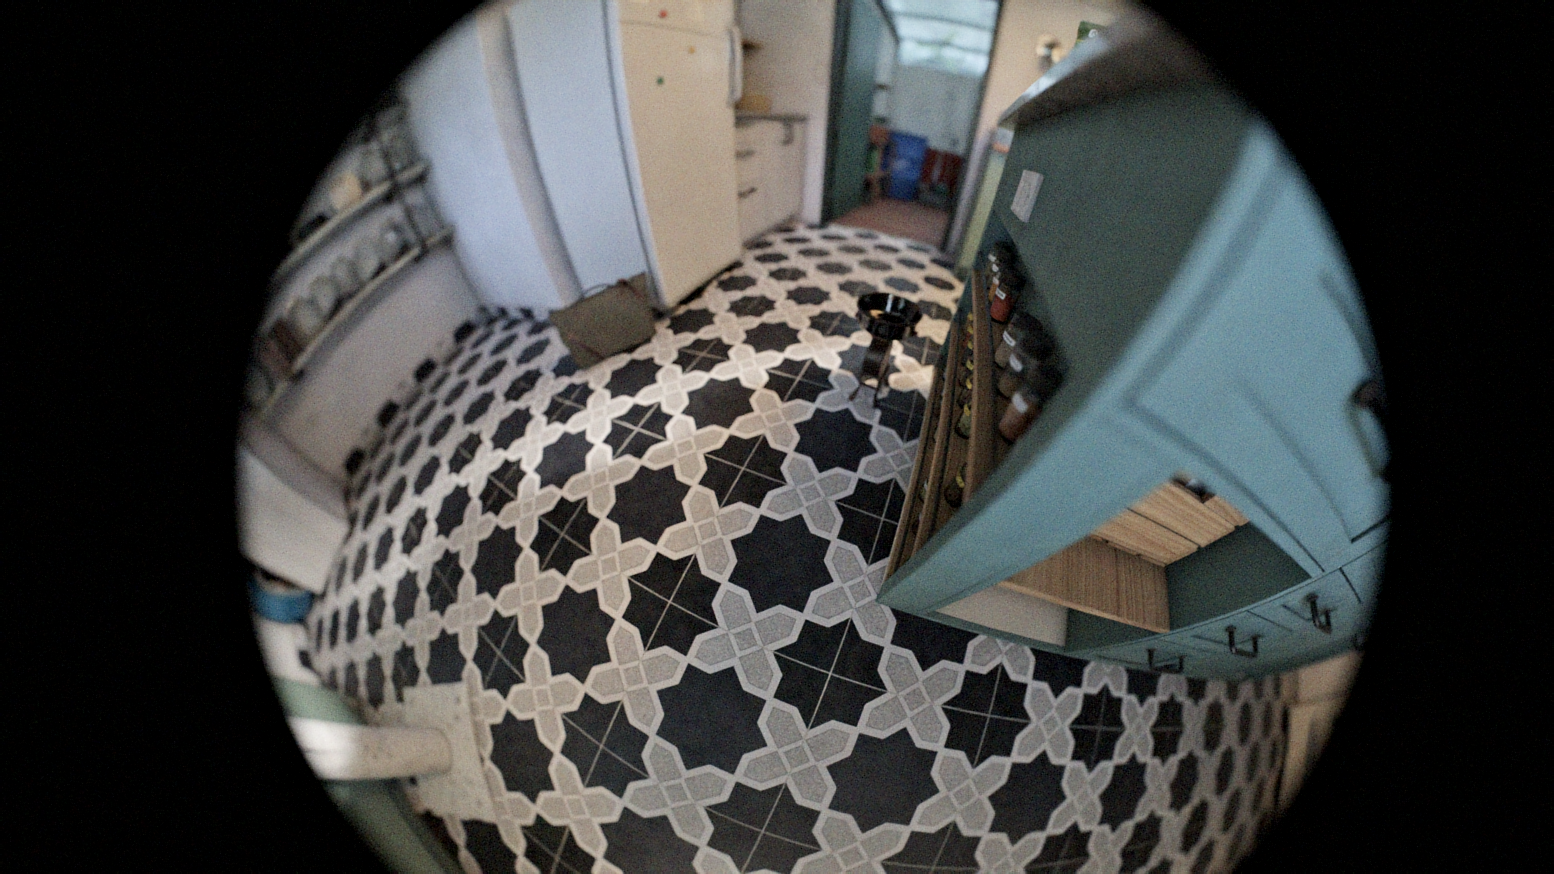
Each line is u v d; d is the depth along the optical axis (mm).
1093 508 196
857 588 736
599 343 1074
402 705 345
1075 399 154
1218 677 398
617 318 1055
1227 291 52
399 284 732
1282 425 62
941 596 469
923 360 1205
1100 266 131
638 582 708
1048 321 366
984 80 859
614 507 808
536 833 306
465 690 453
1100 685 575
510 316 1418
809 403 1038
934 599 493
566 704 522
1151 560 357
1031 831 383
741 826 429
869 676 629
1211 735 373
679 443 932
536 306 1270
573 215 878
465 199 672
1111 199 109
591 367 1123
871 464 924
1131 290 102
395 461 818
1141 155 67
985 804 447
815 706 591
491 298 1325
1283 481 73
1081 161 138
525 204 739
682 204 970
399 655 428
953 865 362
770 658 642
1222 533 238
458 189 613
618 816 397
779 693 602
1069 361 167
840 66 1084
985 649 657
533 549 717
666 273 1100
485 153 482
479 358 1217
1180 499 250
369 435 832
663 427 963
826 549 785
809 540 795
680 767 491
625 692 566
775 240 1897
